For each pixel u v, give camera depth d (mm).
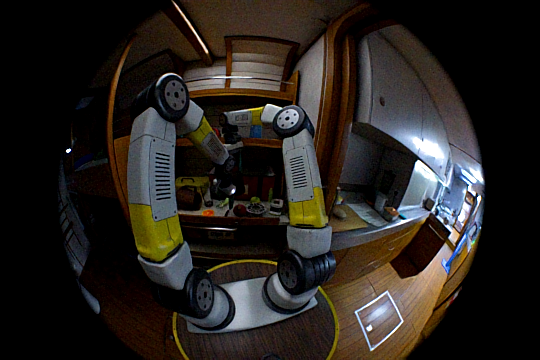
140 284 718
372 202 1037
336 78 332
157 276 138
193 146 1003
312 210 277
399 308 600
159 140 150
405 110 310
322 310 324
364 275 1234
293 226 311
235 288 356
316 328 261
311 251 259
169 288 155
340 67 307
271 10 175
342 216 773
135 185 130
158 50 269
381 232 694
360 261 874
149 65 377
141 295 614
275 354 177
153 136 136
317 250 267
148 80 521
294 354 177
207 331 199
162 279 139
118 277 580
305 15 187
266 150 1124
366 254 834
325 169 502
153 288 145
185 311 141
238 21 254
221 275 432
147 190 135
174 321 205
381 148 1101
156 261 134
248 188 897
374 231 665
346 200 1086
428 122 332
